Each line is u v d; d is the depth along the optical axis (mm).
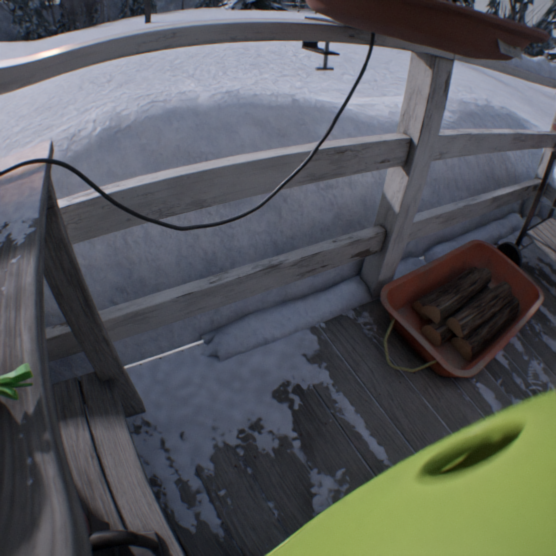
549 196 1644
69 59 383
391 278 1275
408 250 1436
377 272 1223
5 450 137
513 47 325
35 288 233
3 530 114
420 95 821
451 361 1102
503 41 312
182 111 1001
